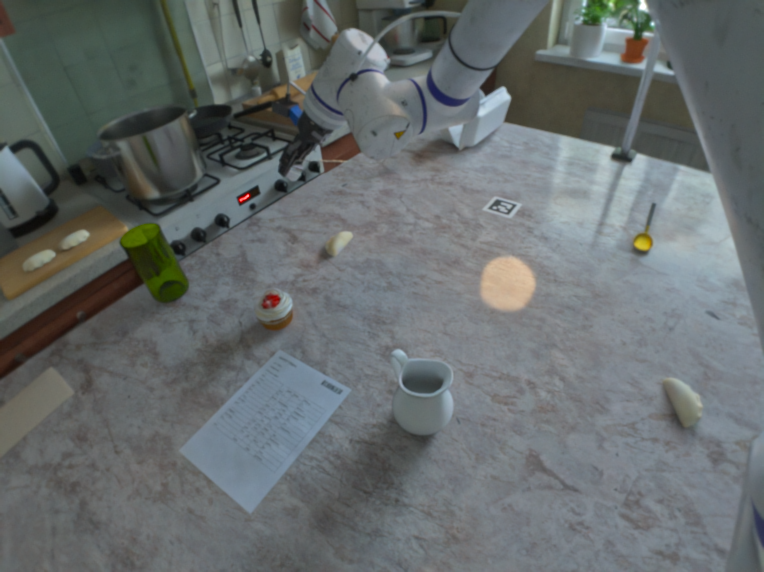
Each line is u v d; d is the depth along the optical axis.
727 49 0.139
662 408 0.516
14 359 0.799
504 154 1.093
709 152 0.175
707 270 0.702
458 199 0.936
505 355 0.604
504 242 0.805
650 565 0.384
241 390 0.592
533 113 2.086
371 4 1.735
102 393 0.603
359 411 0.554
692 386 0.534
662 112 1.692
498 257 0.772
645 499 0.435
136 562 0.423
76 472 0.507
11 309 0.745
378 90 0.653
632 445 0.484
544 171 1.009
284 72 1.583
